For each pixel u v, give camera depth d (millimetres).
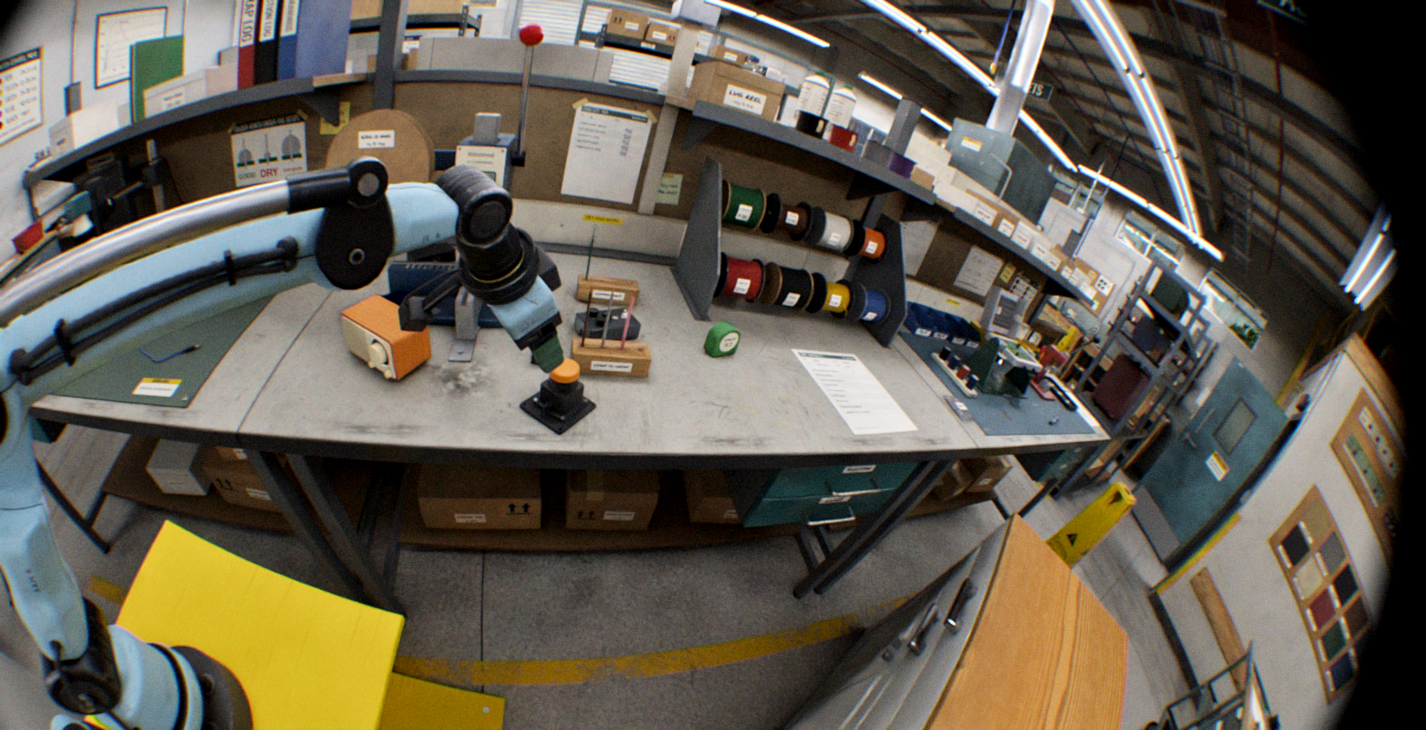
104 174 359
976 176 1541
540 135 941
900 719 553
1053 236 4608
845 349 1053
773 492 839
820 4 4068
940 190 1115
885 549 1719
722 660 1225
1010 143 1306
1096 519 1006
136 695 103
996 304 1110
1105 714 420
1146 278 1570
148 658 138
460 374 652
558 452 584
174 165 592
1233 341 1822
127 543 719
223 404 457
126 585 622
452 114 846
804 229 1026
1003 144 1345
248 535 1034
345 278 184
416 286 755
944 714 466
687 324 939
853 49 5473
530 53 482
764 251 1257
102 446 868
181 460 818
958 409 972
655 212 1152
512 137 684
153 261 99
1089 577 1783
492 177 634
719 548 1567
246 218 114
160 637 225
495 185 251
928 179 1244
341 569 844
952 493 1741
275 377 532
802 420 771
